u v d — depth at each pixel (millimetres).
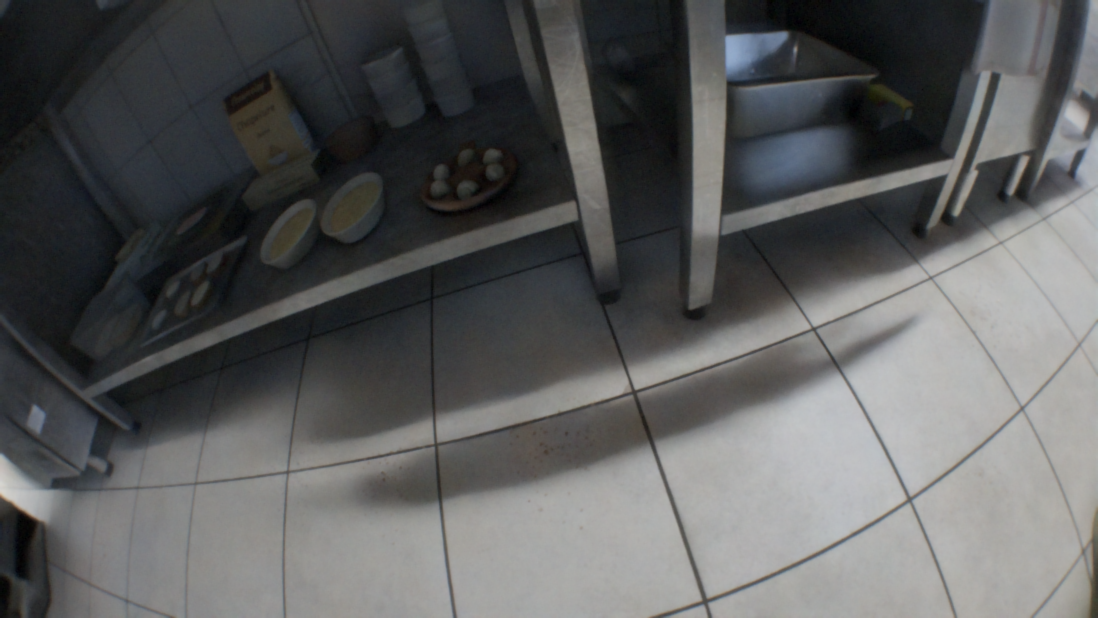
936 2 419
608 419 556
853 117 580
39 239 462
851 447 449
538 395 600
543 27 353
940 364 478
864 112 603
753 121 559
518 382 621
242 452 610
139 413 729
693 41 316
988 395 418
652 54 898
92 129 577
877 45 623
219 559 466
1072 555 193
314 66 765
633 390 577
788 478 449
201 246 665
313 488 549
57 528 465
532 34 852
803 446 470
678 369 584
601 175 499
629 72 834
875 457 430
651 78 793
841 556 366
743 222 497
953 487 363
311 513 520
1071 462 281
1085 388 331
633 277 713
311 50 734
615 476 502
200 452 621
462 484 528
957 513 339
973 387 436
